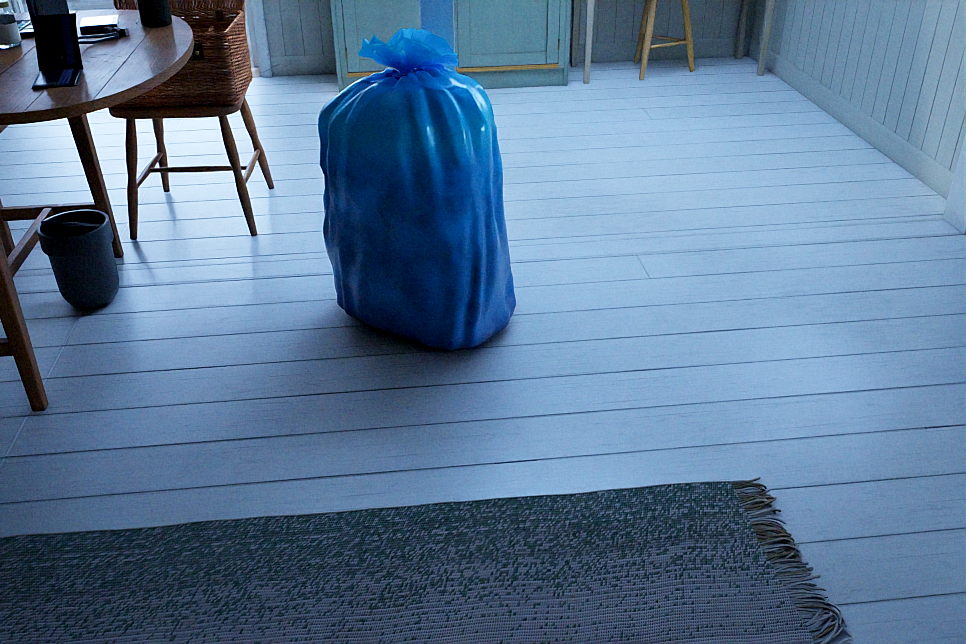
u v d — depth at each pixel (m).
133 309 2.574
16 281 2.728
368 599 1.647
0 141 3.789
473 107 2.120
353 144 2.145
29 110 1.771
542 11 4.159
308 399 2.192
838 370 2.268
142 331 2.472
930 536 1.774
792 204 3.135
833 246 2.855
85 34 2.292
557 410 2.141
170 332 2.465
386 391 2.216
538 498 1.872
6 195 3.295
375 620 1.607
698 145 3.639
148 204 3.209
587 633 1.576
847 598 1.645
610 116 3.960
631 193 3.235
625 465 1.968
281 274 2.744
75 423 2.122
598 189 3.270
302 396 2.203
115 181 3.395
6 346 2.084
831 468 1.951
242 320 2.515
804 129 3.784
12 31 2.160
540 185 3.309
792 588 1.657
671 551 1.739
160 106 2.755
